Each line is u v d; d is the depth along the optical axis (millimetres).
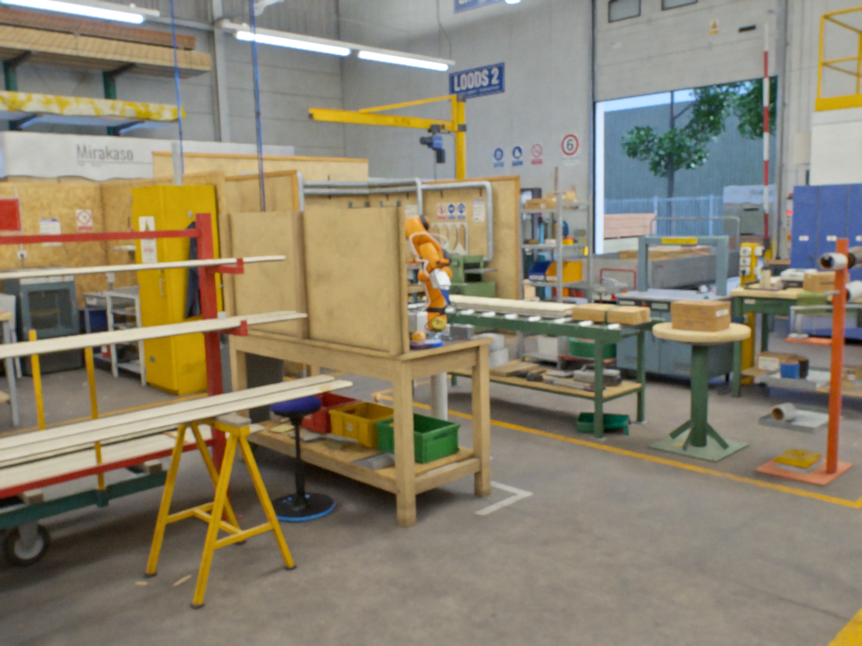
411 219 4658
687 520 3937
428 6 16948
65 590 3364
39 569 3576
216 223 7165
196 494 4502
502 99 15772
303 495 4203
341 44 8989
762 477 4531
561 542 3716
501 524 3950
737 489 4350
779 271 9640
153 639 2950
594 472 4696
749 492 4299
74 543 3857
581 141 14535
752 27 11937
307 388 3686
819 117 9001
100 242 9074
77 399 7028
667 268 9596
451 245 10639
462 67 16447
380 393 6939
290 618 3078
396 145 18209
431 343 3985
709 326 4884
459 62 16491
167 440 4264
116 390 7362
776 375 4671
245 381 5035
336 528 3956
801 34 11526
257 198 7911
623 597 3173
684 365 6771
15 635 3006
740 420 5751
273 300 4623
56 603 3251
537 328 5628
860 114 8690
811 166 9126
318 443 4625
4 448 2877
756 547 3604
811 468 4586
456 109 12707
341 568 3504
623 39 13594
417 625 2999
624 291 7162
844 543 3622
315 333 4351
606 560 3512
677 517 3979
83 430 3065
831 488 4327
